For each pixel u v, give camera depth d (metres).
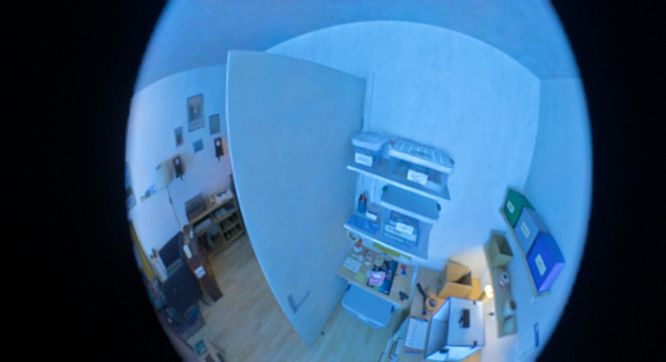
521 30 0.212
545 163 0.378
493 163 0.755
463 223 0.959
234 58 0.239
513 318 0.274
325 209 0.873
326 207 0.880
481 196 0.848
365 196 1.303
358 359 0.985
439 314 0.730
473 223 0.917
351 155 1.062
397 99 0.977
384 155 1.055
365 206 1.216
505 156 0.692
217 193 1.691
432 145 0.949
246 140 0.348
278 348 0.883
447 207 0.998
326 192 0.847
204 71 1.079
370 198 1.285
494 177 0.768
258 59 0.309
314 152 0.674
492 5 0.250
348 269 1.197
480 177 0.827
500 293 0.472
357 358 0.994
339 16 0.842
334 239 1.080
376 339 1.199
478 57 0.629
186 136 1.042
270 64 0.354
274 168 0.474
